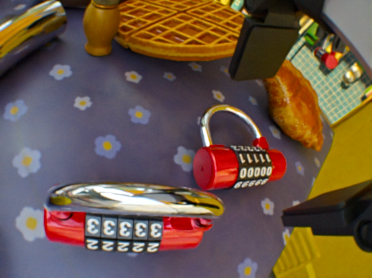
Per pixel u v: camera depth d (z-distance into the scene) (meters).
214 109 0.156
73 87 0.131
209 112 0.151
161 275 0.094
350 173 0.455
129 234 0.074
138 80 0.164
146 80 0.169
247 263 0.119
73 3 0.169
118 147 0.125
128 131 0.135
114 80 0.153
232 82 0.232
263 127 0.211
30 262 0.066
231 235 0.127
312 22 1.088
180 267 0.101
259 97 0.244
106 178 0.111
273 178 0.143
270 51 0.083
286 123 0.196
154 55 0.158
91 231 0.067
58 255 0.076
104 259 0.087
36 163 0.094
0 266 0.053
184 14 0.188
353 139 0.437
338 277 0.463
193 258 0.107
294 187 0.184
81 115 0.124
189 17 0.187
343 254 0.463
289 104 0.186
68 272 0.074
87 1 0.172
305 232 0.598
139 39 0.149
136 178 0.120
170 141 0.146
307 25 1.046
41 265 0.068
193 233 0.087
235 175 0.120
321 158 0.248
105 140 0.123
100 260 0.085
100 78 0.147
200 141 0.159
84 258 0.082
